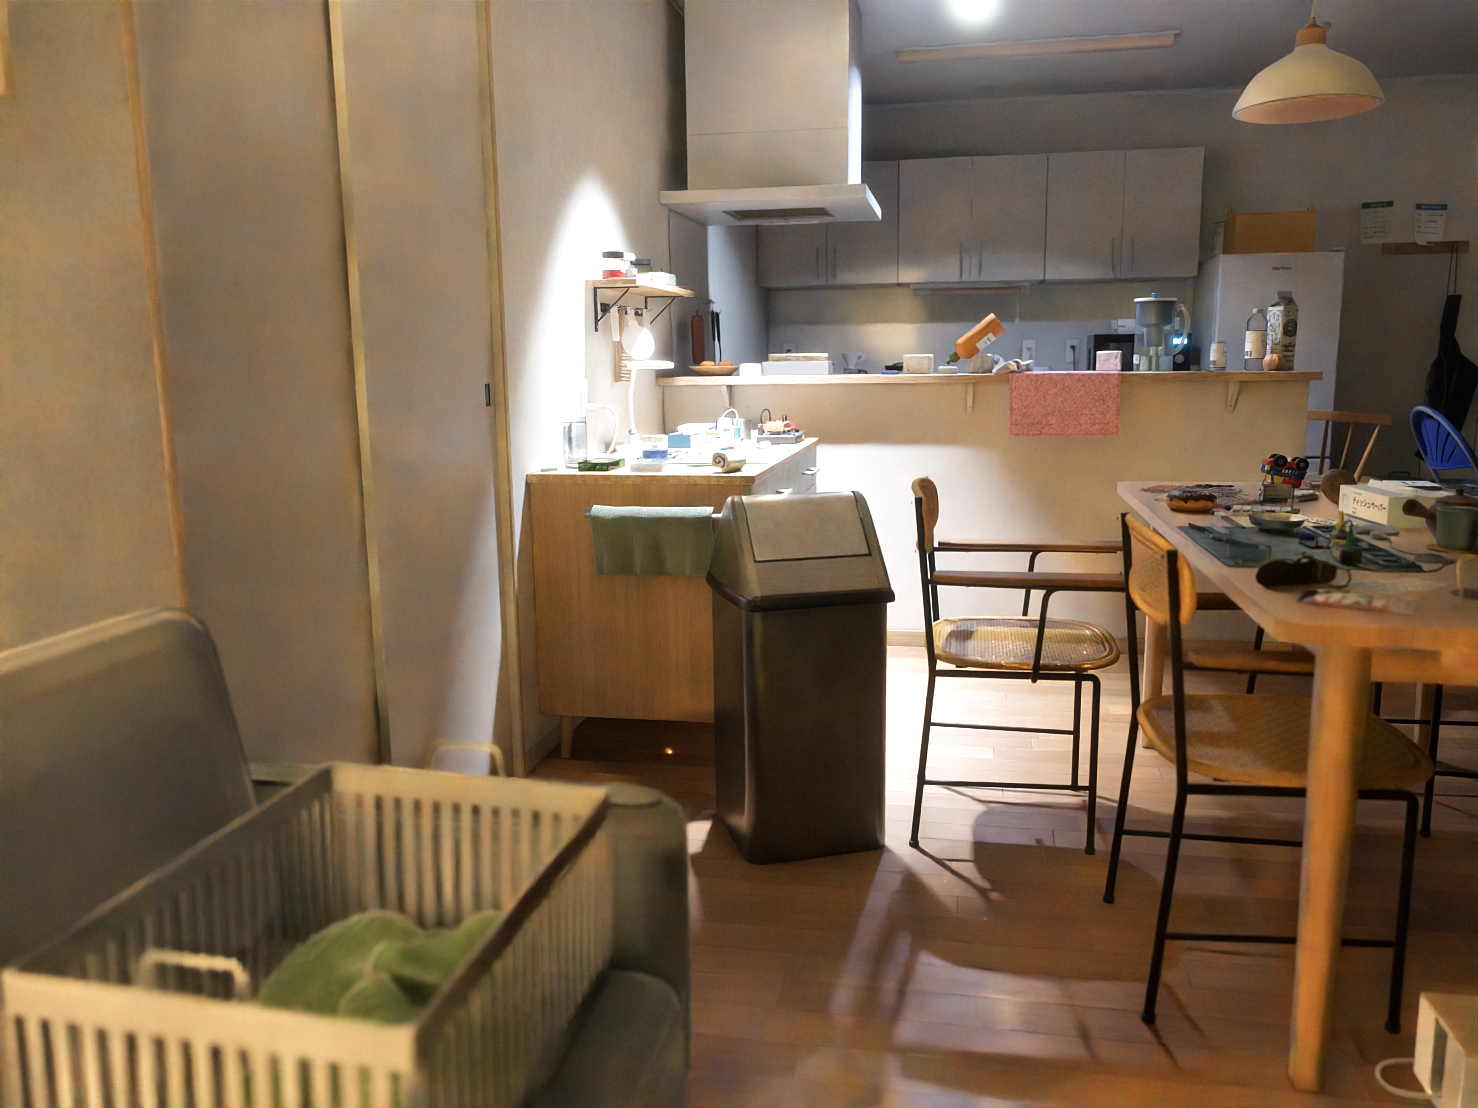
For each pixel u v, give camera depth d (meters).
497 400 2.780
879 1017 1.858
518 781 1.213
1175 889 2.287
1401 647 1.451
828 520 2.440
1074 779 2.802
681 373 4.473
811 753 2.404
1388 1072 1.700
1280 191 5.828
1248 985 1.938
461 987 0.848
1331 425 5.368
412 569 2.374
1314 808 1.597
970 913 2.199
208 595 1.778
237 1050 0.799
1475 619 1.480
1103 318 6.084
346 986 1.069
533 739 3.014
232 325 1.824
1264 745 1.882
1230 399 3.832
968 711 3.441
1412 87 5.640
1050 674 2.400
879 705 2.429
